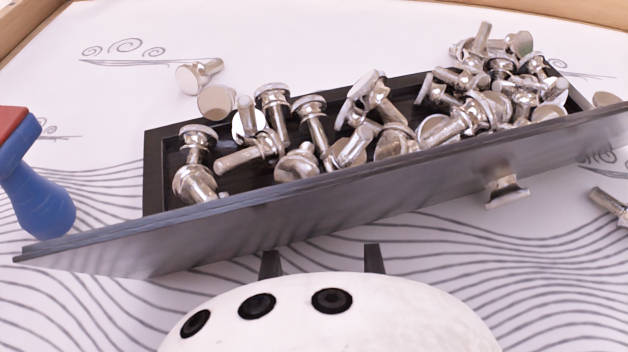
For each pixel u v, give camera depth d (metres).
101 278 0.152
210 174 0.170
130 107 0.223
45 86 0.245
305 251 0.159
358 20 0.277
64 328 0.138
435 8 0.288
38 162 0.197
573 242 0.155
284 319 0.061
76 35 0.289
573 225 0.161
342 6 0.292
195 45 0.263
